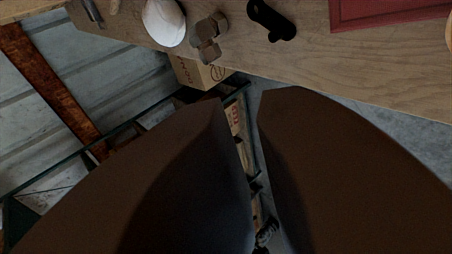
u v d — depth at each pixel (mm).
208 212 61
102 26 689
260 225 3241
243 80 1774
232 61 333
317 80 243
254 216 3155
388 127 1120
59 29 1371
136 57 1760
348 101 1201
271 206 2827
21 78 1337
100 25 689
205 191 58
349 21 185
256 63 297
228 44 317
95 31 832
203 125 57
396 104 197
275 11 231
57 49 1401
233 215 75
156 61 1883
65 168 1719
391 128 1111
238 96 1750
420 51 164
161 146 53
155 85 1970
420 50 163
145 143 58
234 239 78
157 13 324
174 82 2087
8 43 1239
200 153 55
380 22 170
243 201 86
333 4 186
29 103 1410
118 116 1843
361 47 191
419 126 1011
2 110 1335
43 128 1527
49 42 1366
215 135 61
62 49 1419
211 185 61
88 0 647
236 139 2149
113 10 519
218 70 1505
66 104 1378
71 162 1744
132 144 60
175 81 2090
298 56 243
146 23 344
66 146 1658
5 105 1340
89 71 1570
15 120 1395
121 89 1804
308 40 224
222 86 1841
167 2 324
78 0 763
